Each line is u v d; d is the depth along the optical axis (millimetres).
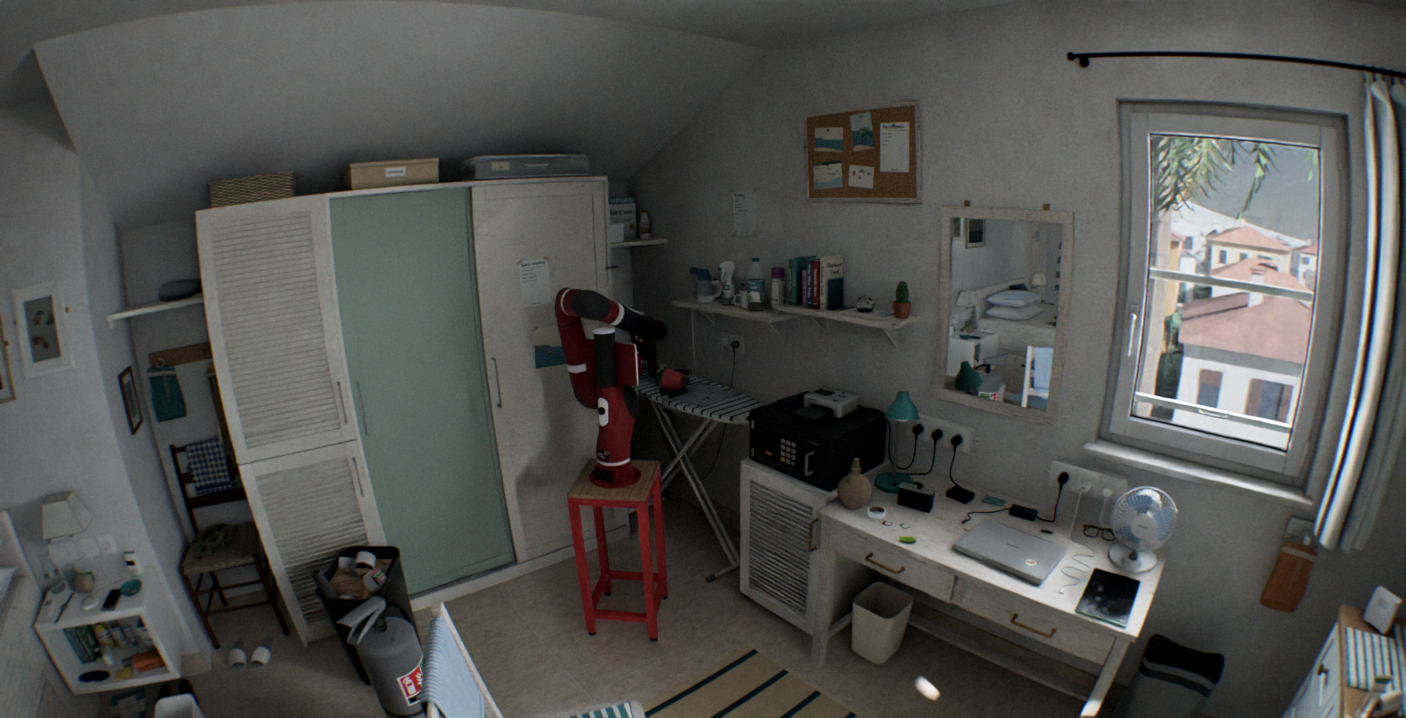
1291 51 878
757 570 2558
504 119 2377
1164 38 1201
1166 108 1298
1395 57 574
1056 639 1278
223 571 2216
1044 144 1615
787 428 2190
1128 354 1498
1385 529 760
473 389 2506
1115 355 1588
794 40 2274
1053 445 1755
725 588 2668
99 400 1387
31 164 1050
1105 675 1161
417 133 2221
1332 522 850
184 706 1278
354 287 2101
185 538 2043
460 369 2454
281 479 1931
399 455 2316
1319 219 968
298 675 1833
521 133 2545
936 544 1669
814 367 2587
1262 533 1144
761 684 2013
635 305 3649
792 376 2703
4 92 801
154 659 1328
